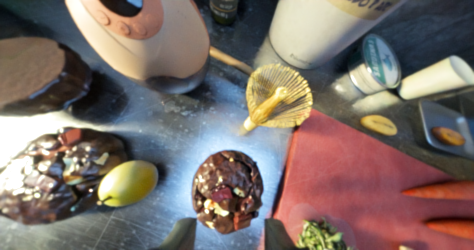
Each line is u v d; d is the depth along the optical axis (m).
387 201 0.187
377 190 0.188
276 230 0.066
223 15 0.207
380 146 0.212
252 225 0.154
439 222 0.183
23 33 0.157
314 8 0.149
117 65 0.100
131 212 0.133
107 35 0.080
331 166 0.183
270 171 0.176
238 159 0.143
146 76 0.111
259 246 0.149
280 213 0.152
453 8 0.224
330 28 0.158
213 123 0.177
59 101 0.118
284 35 0.201
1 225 0.113
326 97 0.233
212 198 0.118
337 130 0.202
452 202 0.212
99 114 0.151
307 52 0.200
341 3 0.133
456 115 0.290
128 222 0.131
